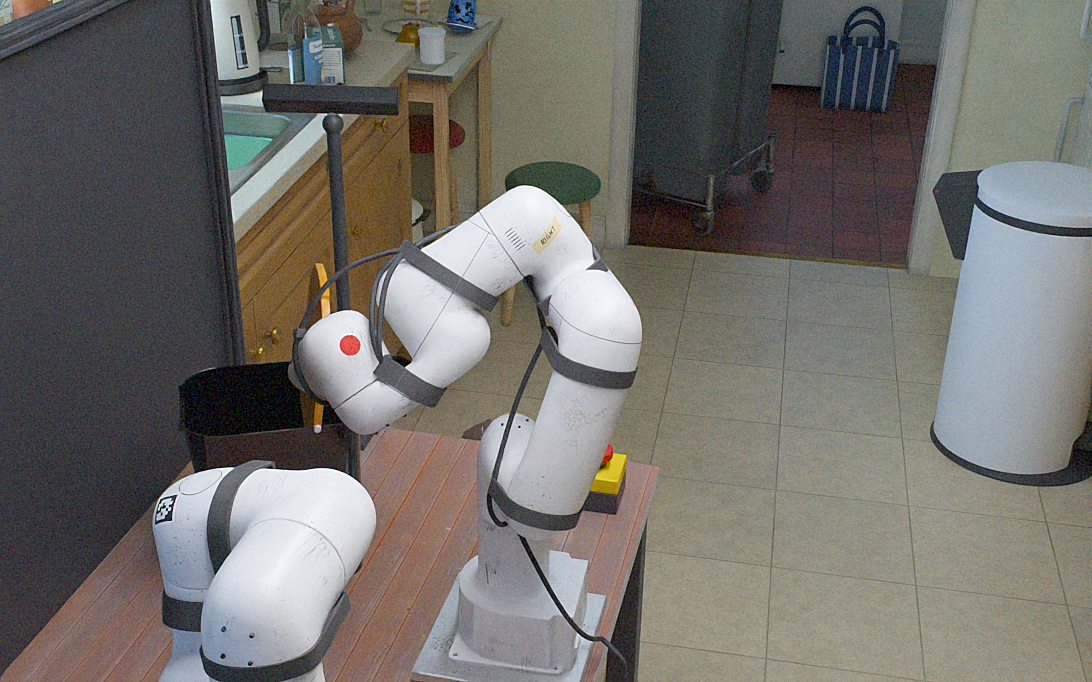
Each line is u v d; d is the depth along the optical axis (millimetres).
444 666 1532
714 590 2922
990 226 3128
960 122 4130
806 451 3422
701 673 2692
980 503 3237
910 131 5612
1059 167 3244
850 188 5034
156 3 1675
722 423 3534
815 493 3258
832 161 5285
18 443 1503
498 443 1431
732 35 4364
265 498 985
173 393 1842
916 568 3008
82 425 1626
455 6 3954
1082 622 2861
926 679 2694
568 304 1309
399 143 3345
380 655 1568
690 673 2691
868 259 4472
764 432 3499
